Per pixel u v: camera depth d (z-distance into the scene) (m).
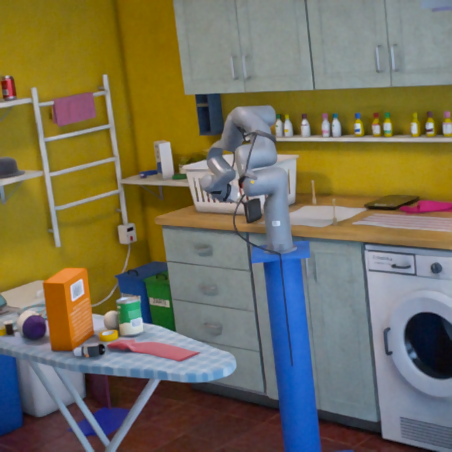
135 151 5.901
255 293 4.693
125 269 5.896
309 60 4.508
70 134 5.430
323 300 4.400
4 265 5.295
